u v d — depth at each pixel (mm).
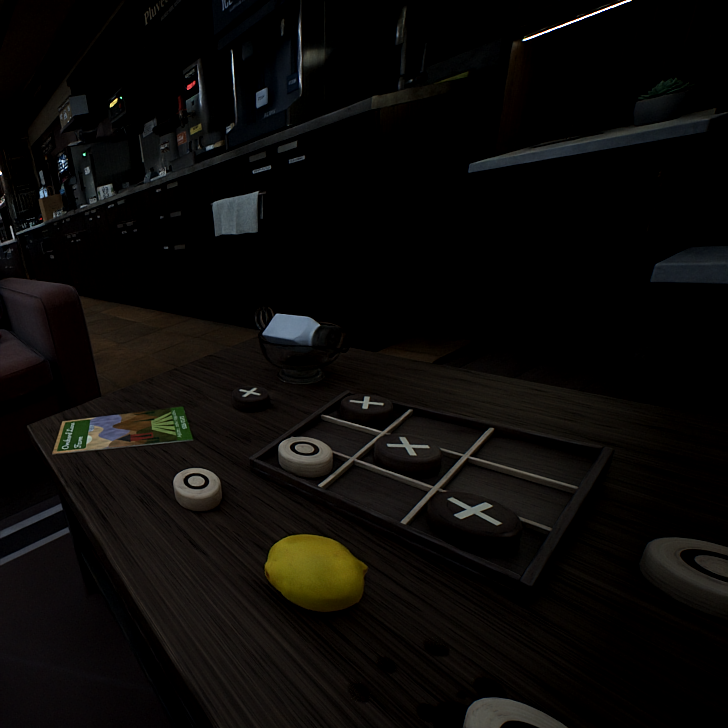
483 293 1295
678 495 304
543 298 1171
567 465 344
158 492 450
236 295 1954
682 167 892
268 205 1611
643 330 981
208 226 1978
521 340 1261
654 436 360
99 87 3555
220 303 2085
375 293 1377
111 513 436
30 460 1342
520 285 1207
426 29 1439
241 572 332
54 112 4651
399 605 279
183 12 2422
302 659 263
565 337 1168
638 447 353
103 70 3410
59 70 4151
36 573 876
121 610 620
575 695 216
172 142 2544
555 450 362
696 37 991
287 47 1575
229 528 378
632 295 1015
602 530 293
